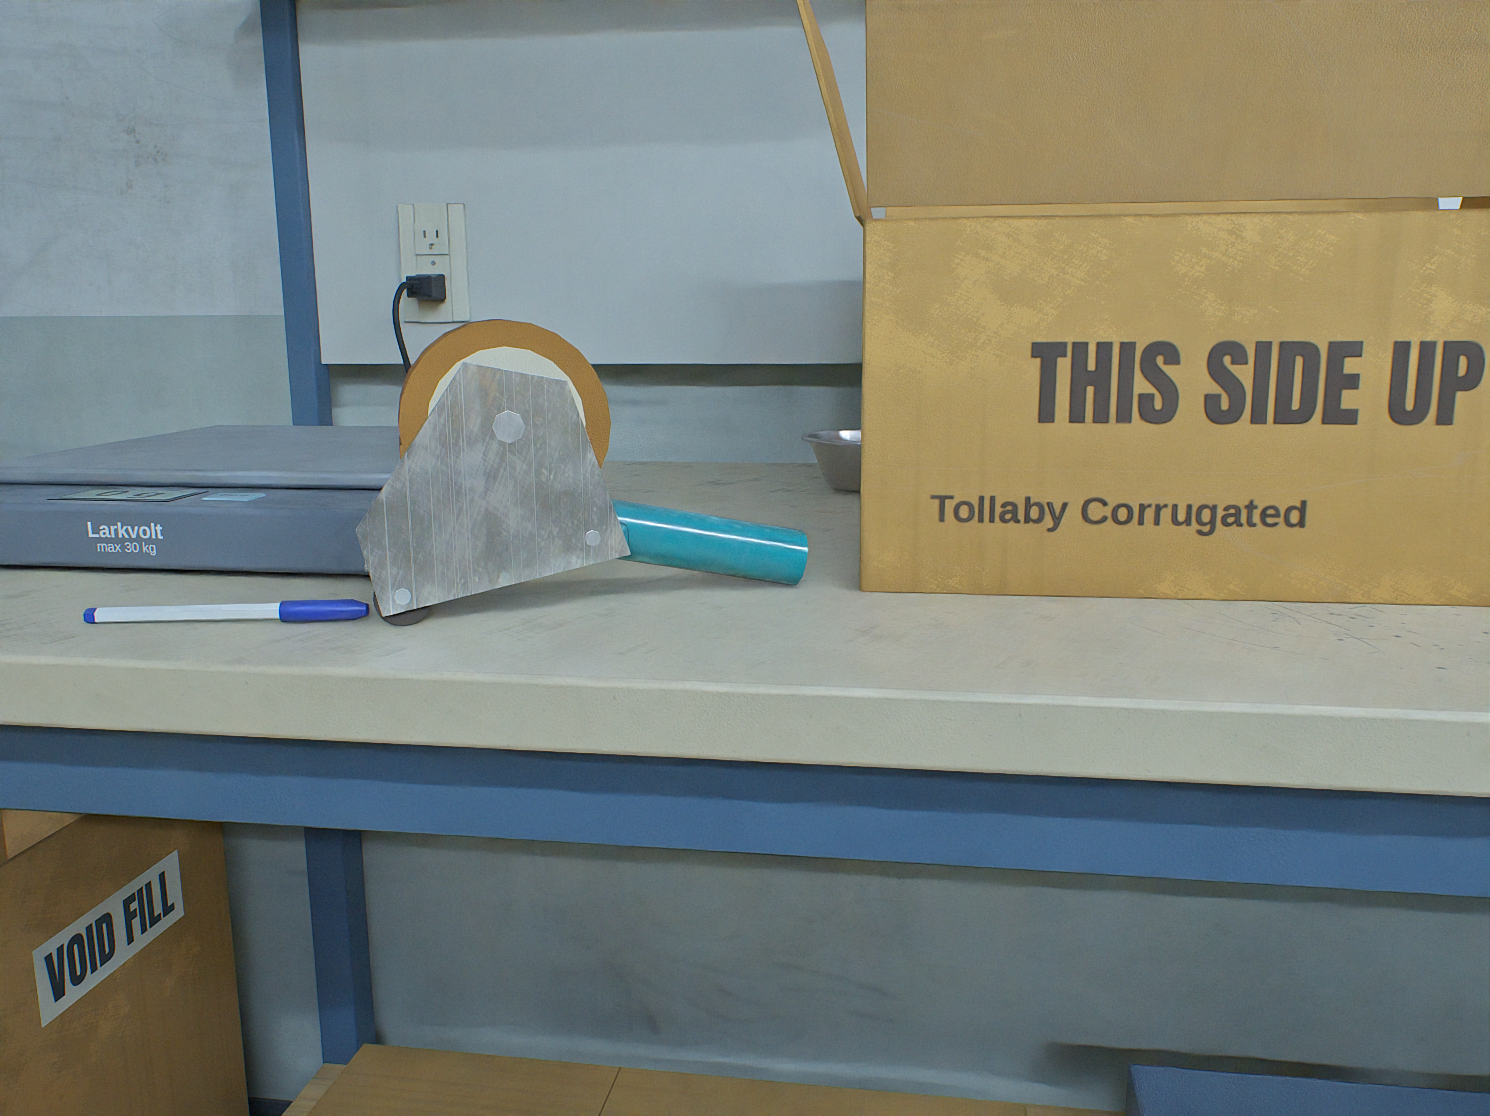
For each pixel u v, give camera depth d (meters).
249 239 1.319
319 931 1.366
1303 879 0.549
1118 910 1.316
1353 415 0.632
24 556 0.747
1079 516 0.660
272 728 0.557
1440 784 0.483
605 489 0.632
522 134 1.204
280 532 0.718
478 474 0.612
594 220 1.210
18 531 0.744
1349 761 0.487
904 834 0.574
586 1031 1.442
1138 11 0.574
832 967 1.379
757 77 1.161
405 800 0.610
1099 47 0.585
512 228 1.224
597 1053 1.446
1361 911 1.277
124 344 1.364
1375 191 0.605
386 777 0.609
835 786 0.574
